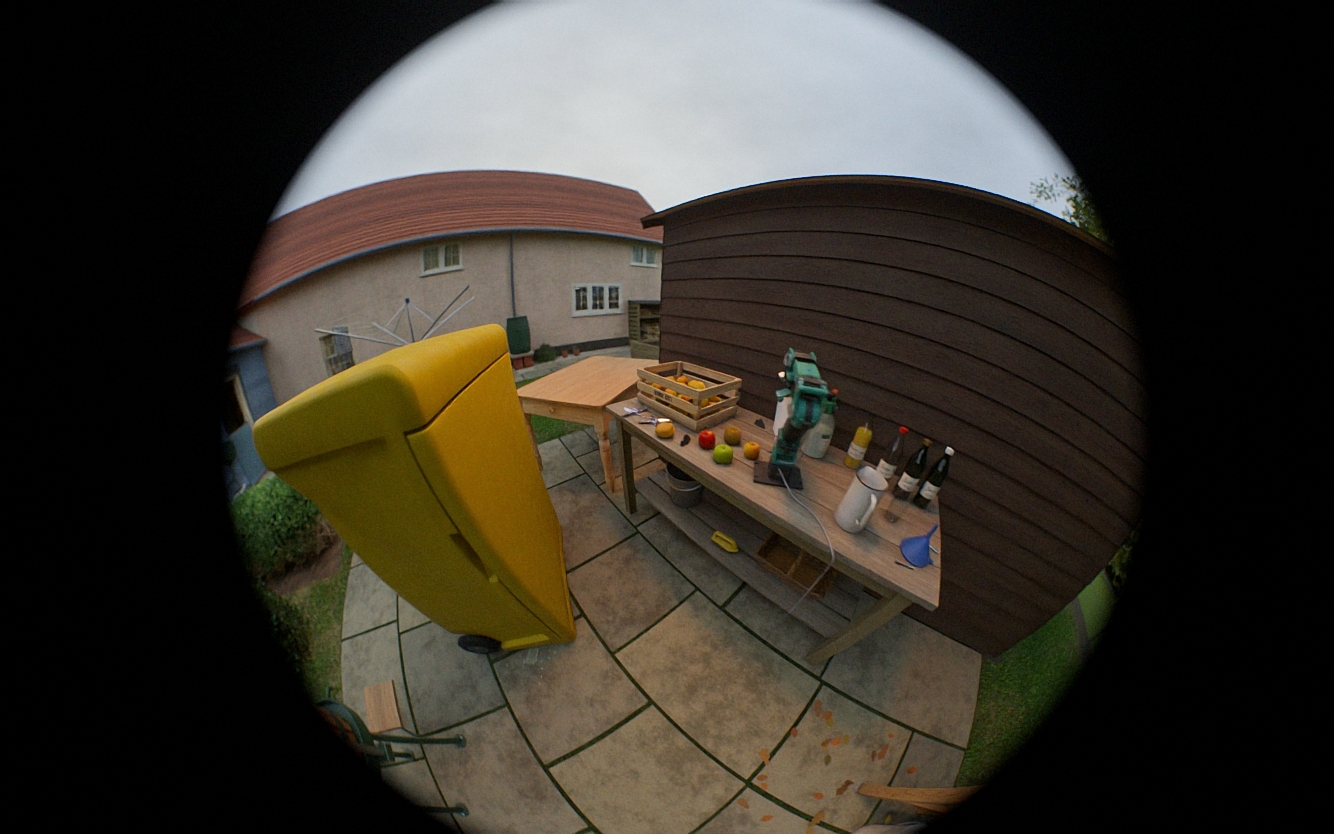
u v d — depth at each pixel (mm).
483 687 510
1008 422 454
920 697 432
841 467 911
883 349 794
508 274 4338
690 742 495
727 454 884
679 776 356
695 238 1255
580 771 319
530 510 896
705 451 982
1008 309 359
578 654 800
